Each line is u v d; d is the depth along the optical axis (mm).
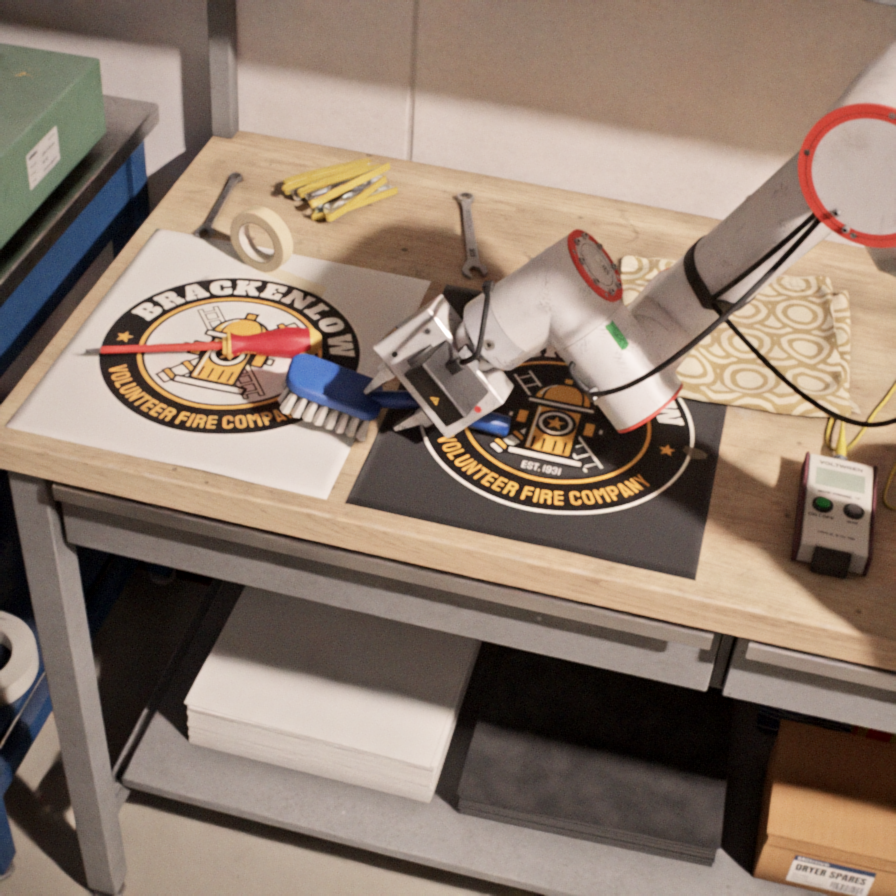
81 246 1969
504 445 1570
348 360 1666
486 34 1877
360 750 2021
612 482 1537
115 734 2356
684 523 1497
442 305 1481
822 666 1439
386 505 1491
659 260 1842
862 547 1447
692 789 2049
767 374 1675
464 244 1860
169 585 2611
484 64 1904
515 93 1920
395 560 1503
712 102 1858
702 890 1974
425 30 1894
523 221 1910
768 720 2202
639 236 1900
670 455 1576
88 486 1537
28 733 2134
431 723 2059
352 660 2137
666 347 1436
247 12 1940
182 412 1579
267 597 2220
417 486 1515
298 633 2169
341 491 1502
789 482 1555
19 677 2135
